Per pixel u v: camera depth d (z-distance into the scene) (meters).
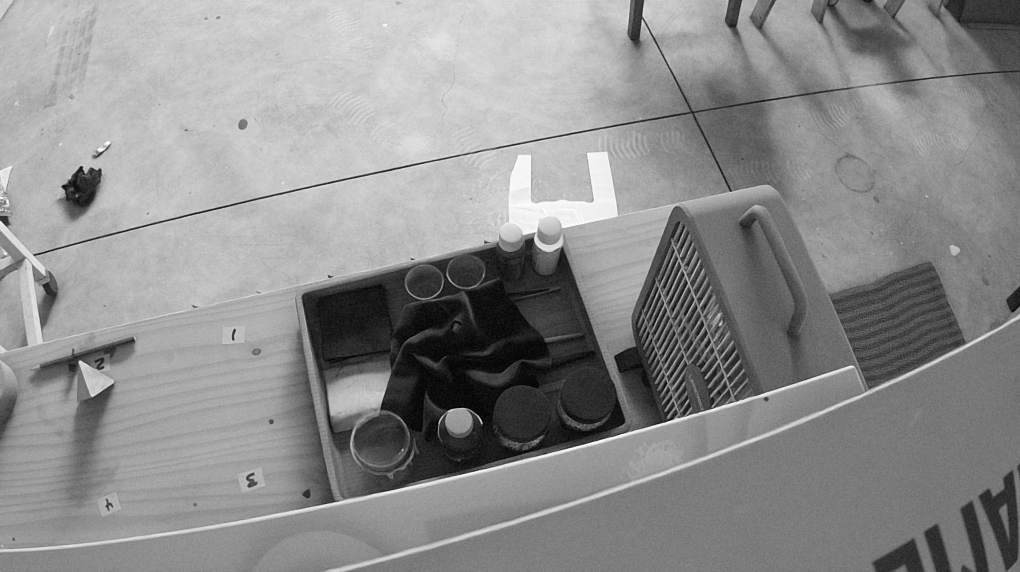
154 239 2.013
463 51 2.334
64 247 2.012
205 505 0.802
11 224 2.046
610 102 2.233
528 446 0.811
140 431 0.842
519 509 0.256
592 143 2.158
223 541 0.249
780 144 2.164
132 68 2.336
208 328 0.908
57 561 0.241
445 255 0.917
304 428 0.848
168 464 0.824
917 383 0.119
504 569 0.107
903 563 0.104
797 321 0.561
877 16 2.471
